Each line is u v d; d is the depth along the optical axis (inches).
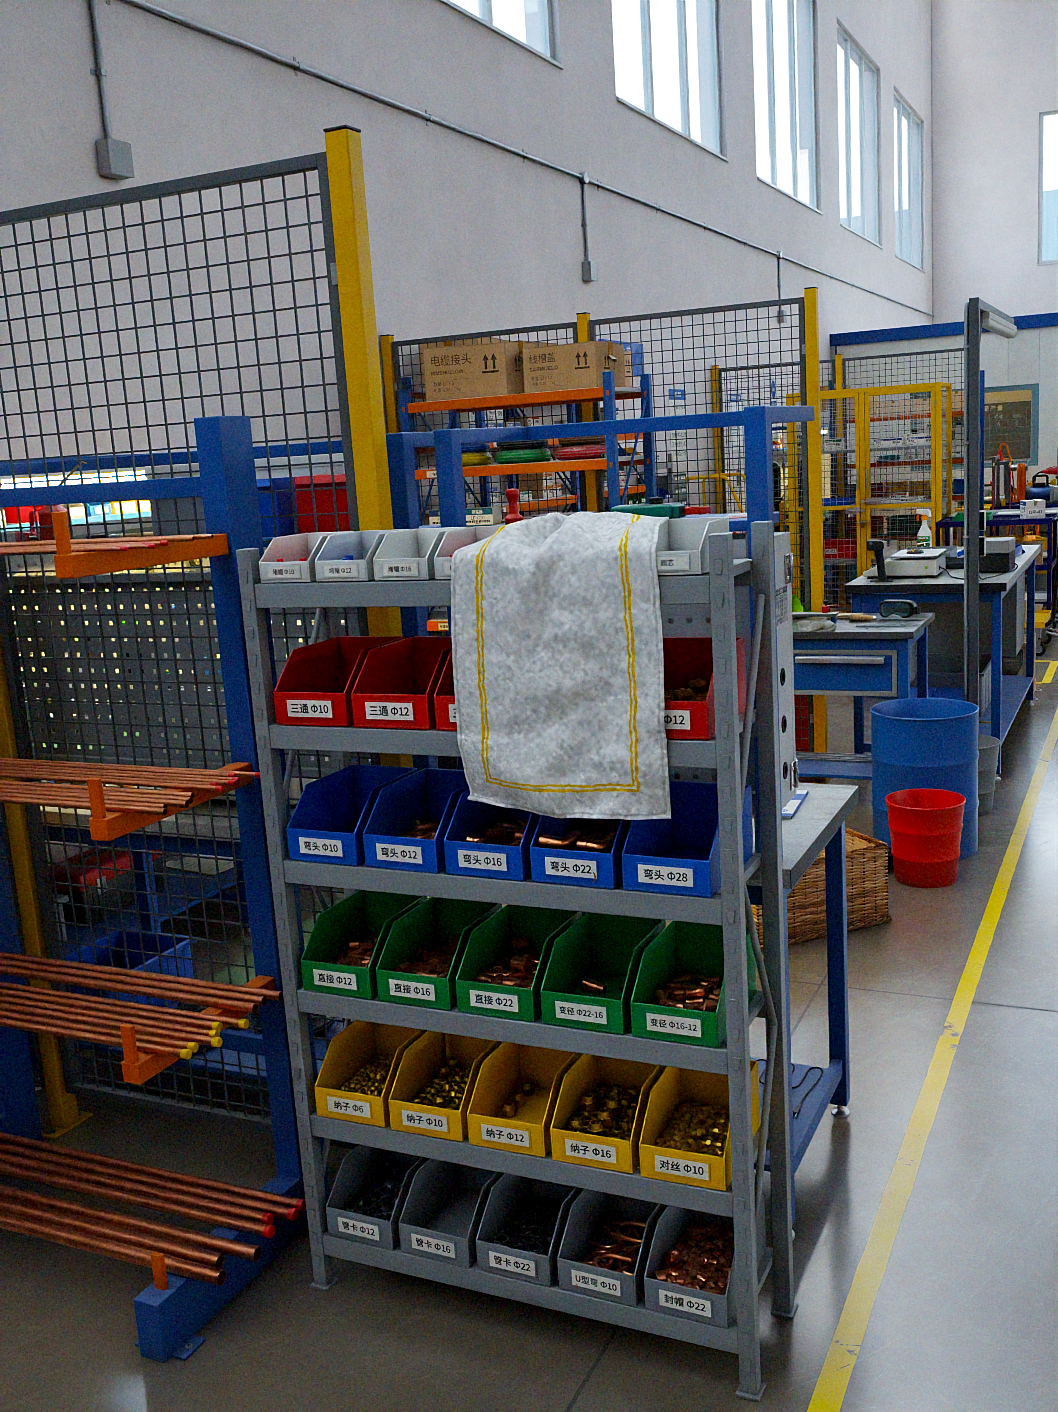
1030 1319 94.34
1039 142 830.95
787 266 540.12
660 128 401.88
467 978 93.38
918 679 225.09
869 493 413.60
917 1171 113.93
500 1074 98.61
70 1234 102.46
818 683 214.52
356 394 99.72
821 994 150.89
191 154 209.93
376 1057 106.69
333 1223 101.59
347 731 91.48
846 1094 122.98
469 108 292.47
